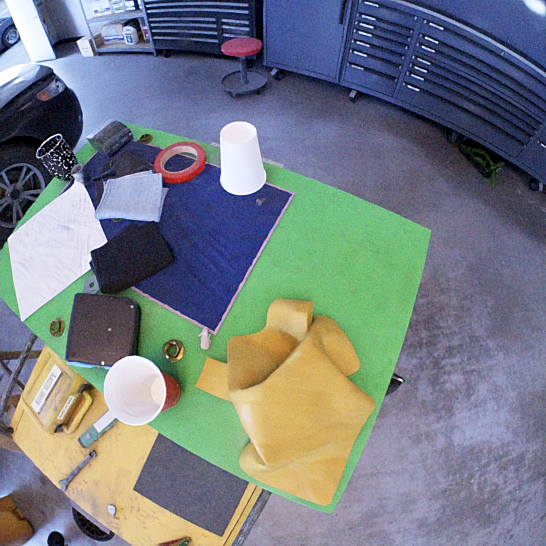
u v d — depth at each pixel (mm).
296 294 455
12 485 1008
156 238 471
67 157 495
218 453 359
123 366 310
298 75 2461
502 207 1891
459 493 1127
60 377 580
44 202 527
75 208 513
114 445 591
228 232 494
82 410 588
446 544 997
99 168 559
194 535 512
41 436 574
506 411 1299
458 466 1193
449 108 1845
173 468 578
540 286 1625
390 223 513
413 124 2216
